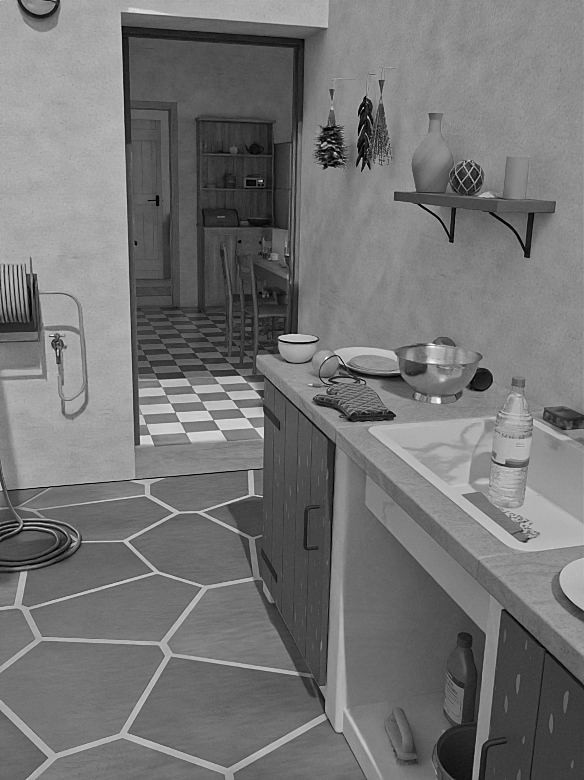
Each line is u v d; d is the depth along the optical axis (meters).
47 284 3.593
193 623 2.722
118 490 3.810
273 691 2.379
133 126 10.209
